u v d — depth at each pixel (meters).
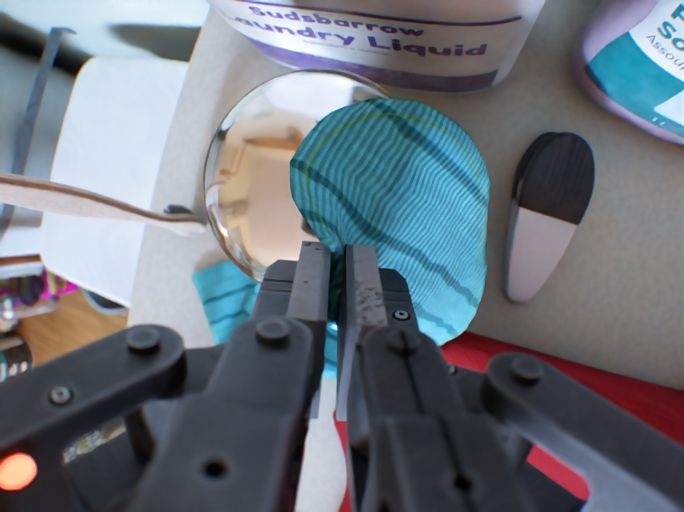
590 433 0.052
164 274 0.298
